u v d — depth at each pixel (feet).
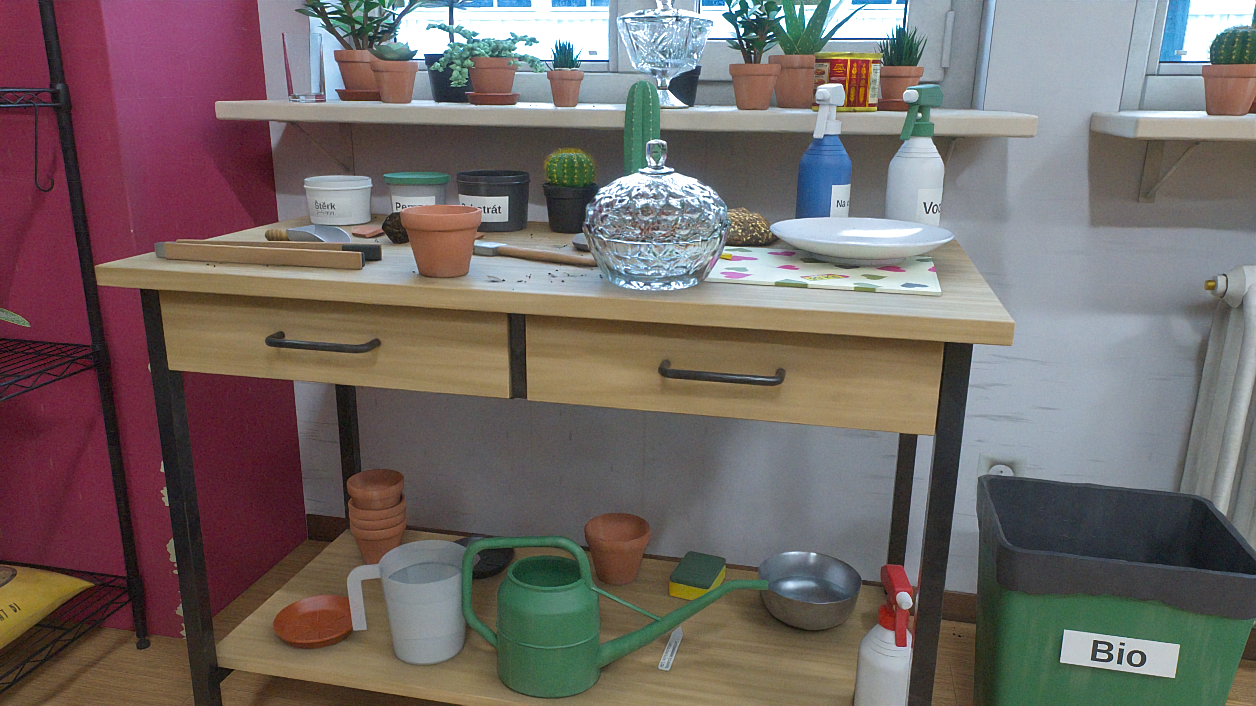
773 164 5.332
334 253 3.542
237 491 5.902
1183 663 3.808
